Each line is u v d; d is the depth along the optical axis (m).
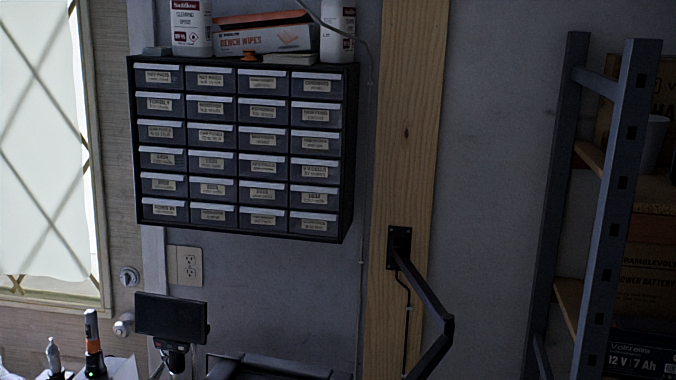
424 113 1.405
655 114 1.124
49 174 1.687
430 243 1.509
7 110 1.655
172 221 1.446
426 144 1.424
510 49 1.351
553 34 1.327
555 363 1.536
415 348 1.575
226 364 1.443
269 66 1.287
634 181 0.899
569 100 1.316
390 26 1.366
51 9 1.552
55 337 1.837
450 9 1.351
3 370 1.540
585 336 0.978
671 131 1.127
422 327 1.576
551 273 1.428
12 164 1.700
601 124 1.272
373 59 1.411
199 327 1.330
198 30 1.336
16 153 1.688
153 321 1.359
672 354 1.024
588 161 1.201
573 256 1.453
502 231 1.468
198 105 1.351
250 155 1.354
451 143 1.432
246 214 1.467
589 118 1.361
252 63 1.291
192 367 1.491
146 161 1.451
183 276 1.659
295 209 1.377
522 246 1.469
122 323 1.703
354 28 1.352
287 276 1.607
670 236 0.911
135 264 1.717
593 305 0.961
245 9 1.434
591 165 1.175
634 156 0.889
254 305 1.649
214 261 1.634
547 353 1.533
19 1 1.563
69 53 1.577
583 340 0.980
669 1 1.271
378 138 1.441
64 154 1.660
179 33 1.347
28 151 1.679
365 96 1.438
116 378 1.454
